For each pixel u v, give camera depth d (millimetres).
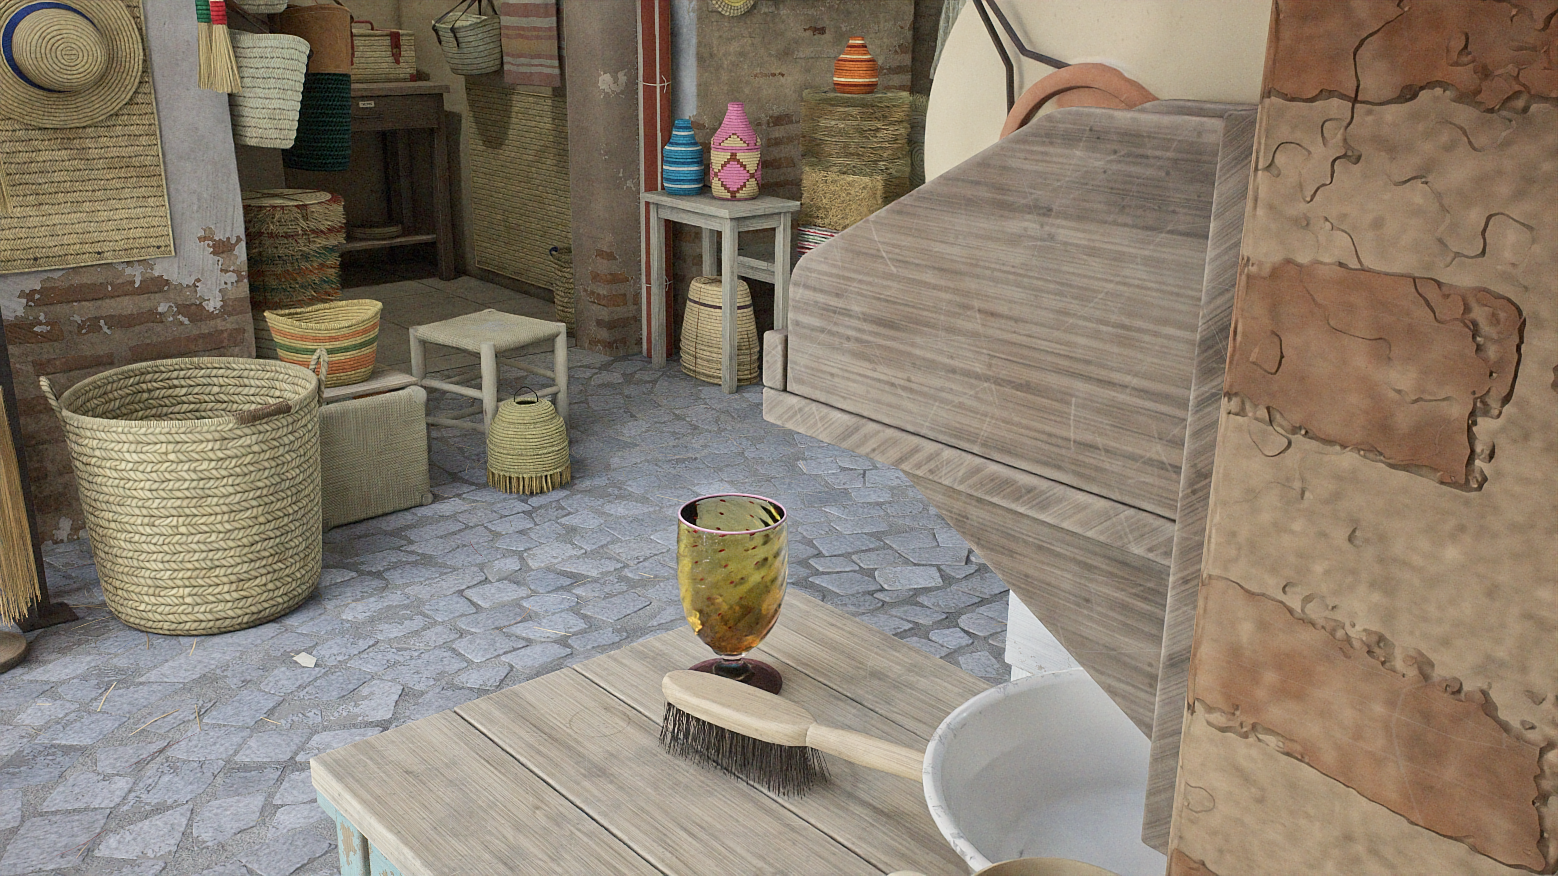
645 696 1063
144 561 2667
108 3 2923
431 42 5847
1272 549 317
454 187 5949
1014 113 491
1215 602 332
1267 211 302
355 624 2808
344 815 943
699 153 4405
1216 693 337
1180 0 446
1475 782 293
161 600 2691
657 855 872
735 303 4300
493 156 5647
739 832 896
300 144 3823
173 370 2975
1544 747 281
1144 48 457
